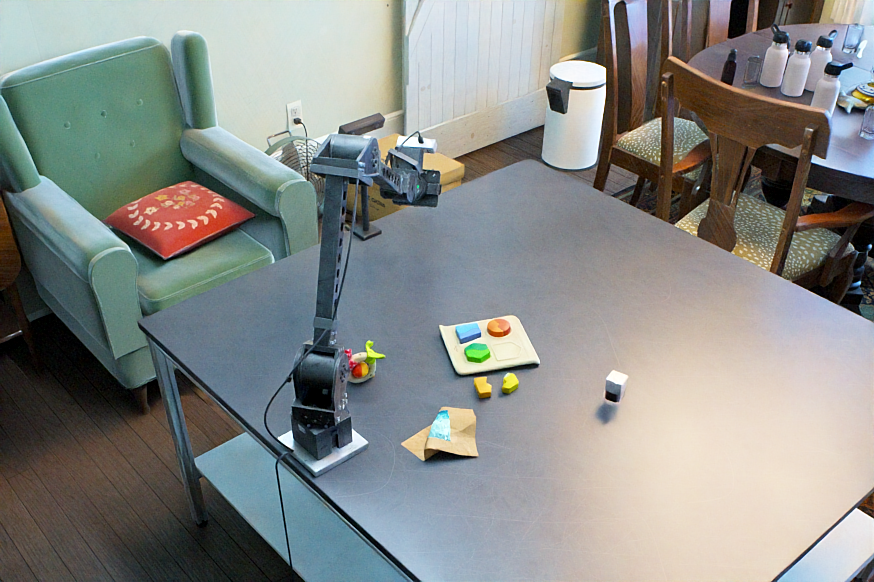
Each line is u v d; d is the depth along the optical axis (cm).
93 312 256.9
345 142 155.7
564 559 151.7
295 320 203.8
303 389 166.5
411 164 199.0
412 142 204.7
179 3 301.2
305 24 337.0
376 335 199.0
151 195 283.7
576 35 434.1
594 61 450.5
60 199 265.2
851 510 159.5
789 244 244.3
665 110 246.3
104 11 286.6
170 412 221.8
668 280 213.3
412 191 196.9
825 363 189.2
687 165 268.3
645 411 178.8
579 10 425.5
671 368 188.7
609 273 215.8
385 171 177.0
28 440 281.6
